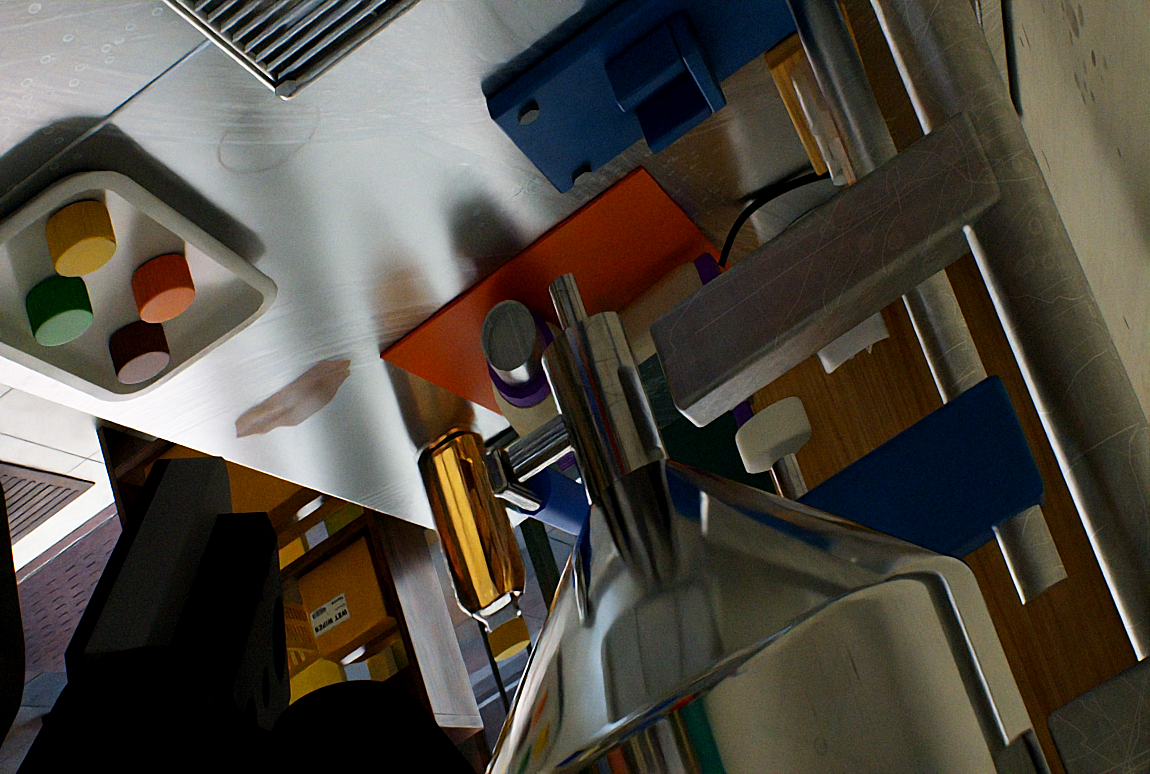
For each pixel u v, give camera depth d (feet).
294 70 2.572
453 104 3.093
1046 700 5.219
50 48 2.401
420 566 10.665
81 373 3.172
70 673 0.439
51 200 2.628
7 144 2.541
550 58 3.097
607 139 3.425
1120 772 1.717
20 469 10.828
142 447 11.339
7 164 2.583
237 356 3.541
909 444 2.928
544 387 3.914
